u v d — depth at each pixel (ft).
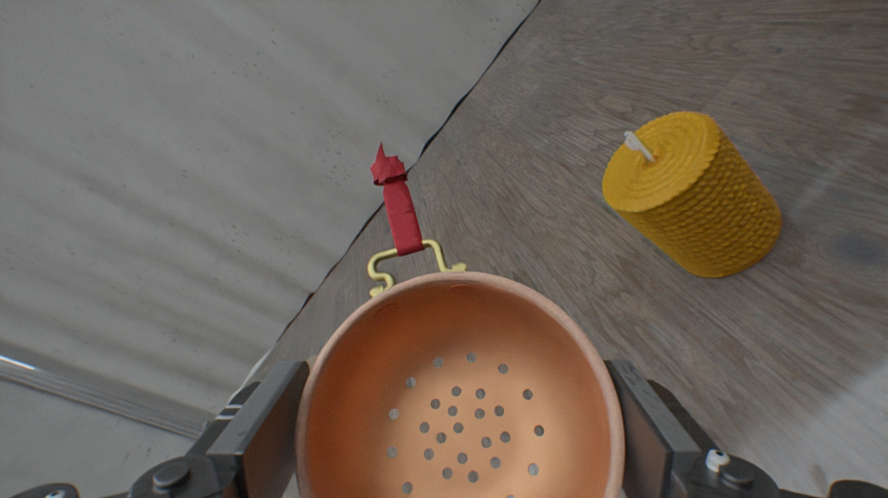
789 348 0.582
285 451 0.328
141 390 2.983
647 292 0.805
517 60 2.035
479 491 0.408
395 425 0.437
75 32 2.004
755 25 0.940
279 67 2.179
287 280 2.803
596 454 0.364
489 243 1.360
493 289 0.394
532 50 1.945
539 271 1.090
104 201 2.386
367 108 2.379
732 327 0.654
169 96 2.196
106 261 2.521
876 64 0.688
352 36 2.208
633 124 1.097
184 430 3.072
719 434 0.595
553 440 0.411
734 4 1.029
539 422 0.424
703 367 0.657
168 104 2.212
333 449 0.390
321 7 2.133
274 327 2.919
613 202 0.667
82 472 2.606
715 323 0.677
